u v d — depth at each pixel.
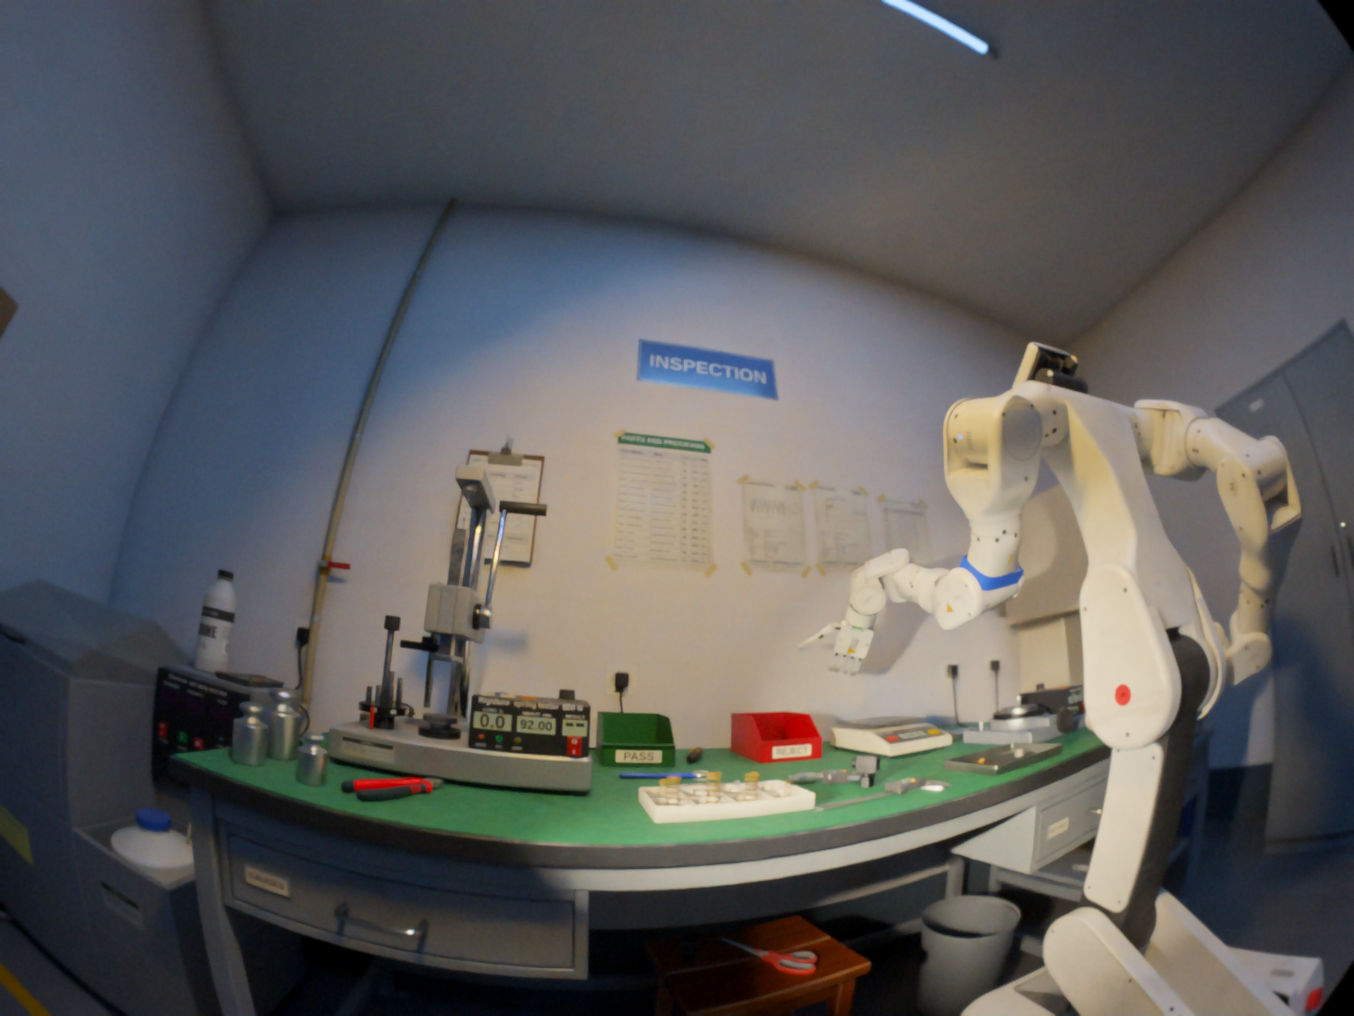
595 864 0.416
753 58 1.136
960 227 1.655
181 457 1.157
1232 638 0.384
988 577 0.632
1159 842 0.305
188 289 1.177
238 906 0.318
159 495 1.097
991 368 1.957
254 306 1.399
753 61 1.146
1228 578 1.128
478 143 1.460
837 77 1.153
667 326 1.641
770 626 1.324
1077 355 2.130
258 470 1.206
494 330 1.516
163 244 0.971
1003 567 0.620
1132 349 1.717
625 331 1.601
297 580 1.128
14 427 0.514
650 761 0.888
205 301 1.295
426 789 0.524
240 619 1.051
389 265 1.554
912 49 0.979
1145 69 0.612
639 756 0.889
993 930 0.747
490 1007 0.774
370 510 1.238
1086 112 0.925
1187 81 0.524
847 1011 0.494
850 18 0.932
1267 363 0.878
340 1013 0.490
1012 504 0.573
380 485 1.268
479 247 1.646
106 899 0.274
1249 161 0.589
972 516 0.629
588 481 1.384
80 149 0.440
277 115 1.130
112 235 0.722
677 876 0.443
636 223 1.829
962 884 1.101
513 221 1.726
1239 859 0.489
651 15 1.010
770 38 1.056
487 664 1.160
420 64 1.103
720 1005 0.463
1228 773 0.864
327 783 0.463
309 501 1.210
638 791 0.671
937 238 1.743
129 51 0.397
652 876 0.440
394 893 0.383
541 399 1.452
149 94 0.588
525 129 1.421
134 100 0.542
